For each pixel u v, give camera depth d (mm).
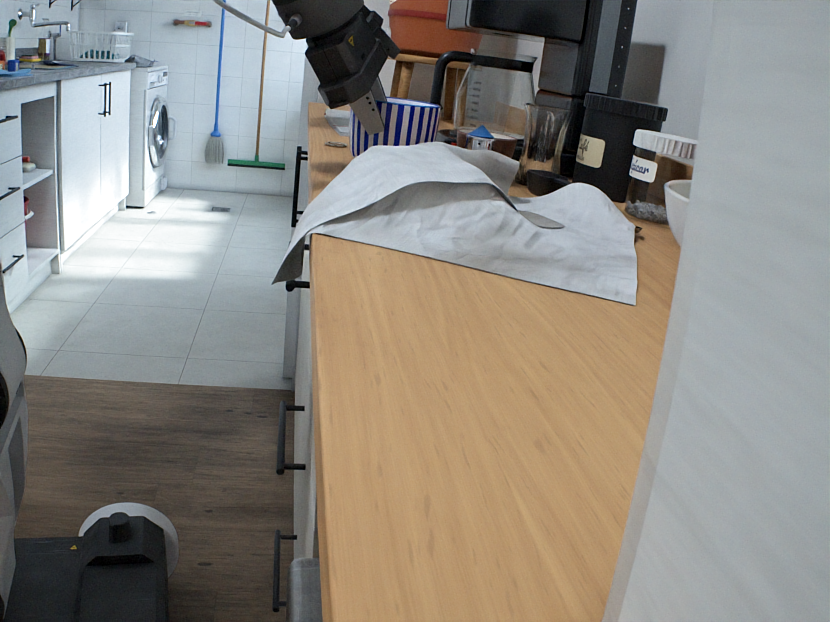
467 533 214
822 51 74
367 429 266
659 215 772
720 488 98
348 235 524
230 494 1614
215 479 1660
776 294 86
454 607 183
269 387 2143
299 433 1276
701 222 105
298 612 516
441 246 530
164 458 1708
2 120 1938
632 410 310
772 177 86
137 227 3611
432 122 796
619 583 132
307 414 925
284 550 1459
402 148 625
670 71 951
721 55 97
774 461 86
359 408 281
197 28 4201
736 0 91
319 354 324
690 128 899
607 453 271
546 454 265
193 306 2675
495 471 249
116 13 4071
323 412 274
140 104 3738
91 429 1775
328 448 250
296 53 4369
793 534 81
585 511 232
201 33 4218
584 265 534
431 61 1465
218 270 3113
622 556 132
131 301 2640
